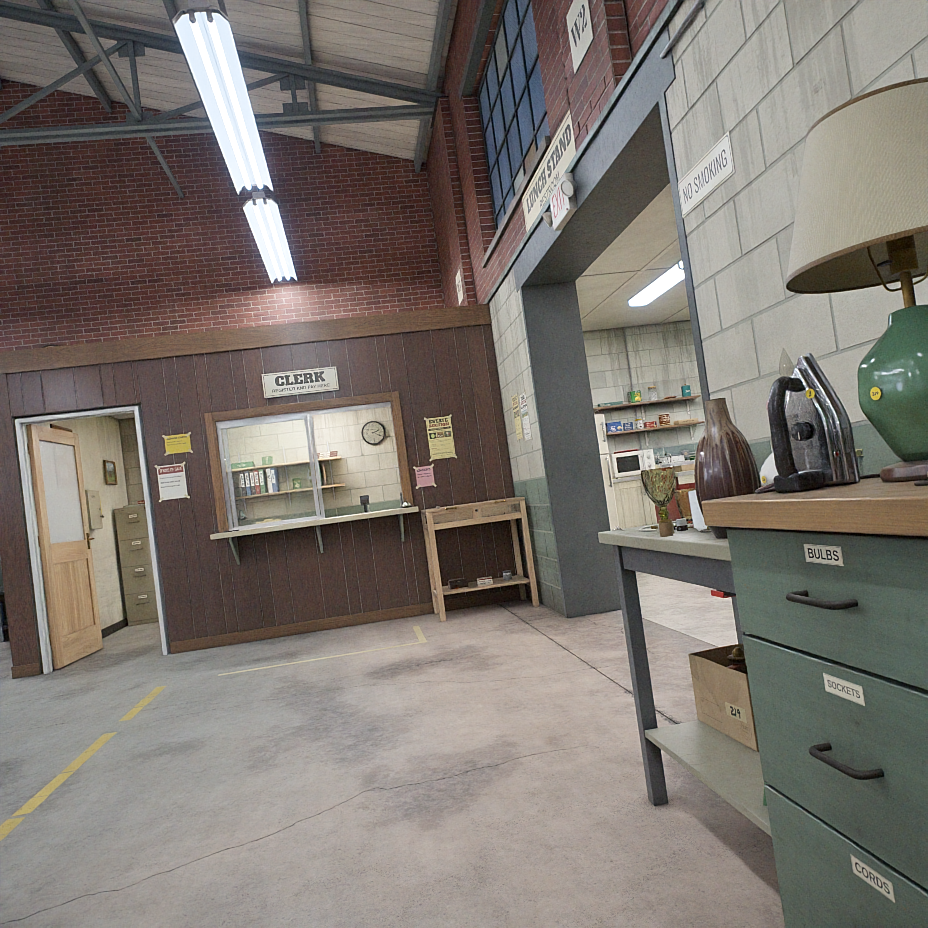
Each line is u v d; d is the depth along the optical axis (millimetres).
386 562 6367
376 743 3094
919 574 874
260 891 1986
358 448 9570
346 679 4337
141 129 7583
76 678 5565
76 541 6688
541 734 2930
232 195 9531
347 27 7322
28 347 9109
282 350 6348
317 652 5304
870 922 1053
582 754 2660
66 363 6098
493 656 4420
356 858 2100
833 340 2096
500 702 3446
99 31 7572
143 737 3672
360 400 6396
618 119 3339
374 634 5731
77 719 4243
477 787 2490
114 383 6157
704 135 2640
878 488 1039
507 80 6052
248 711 3904
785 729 1211
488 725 3132
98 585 7783
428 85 7948
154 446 6168
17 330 9102
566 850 1985
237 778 2895
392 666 4518
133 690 4843
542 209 4592
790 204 2210
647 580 6620
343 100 8652
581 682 3600
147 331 9303
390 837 2204
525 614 5716
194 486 6193
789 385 1237
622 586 2202
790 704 1186
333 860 2107
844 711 1050
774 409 1217
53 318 9166
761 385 2485
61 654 6144
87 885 2157
